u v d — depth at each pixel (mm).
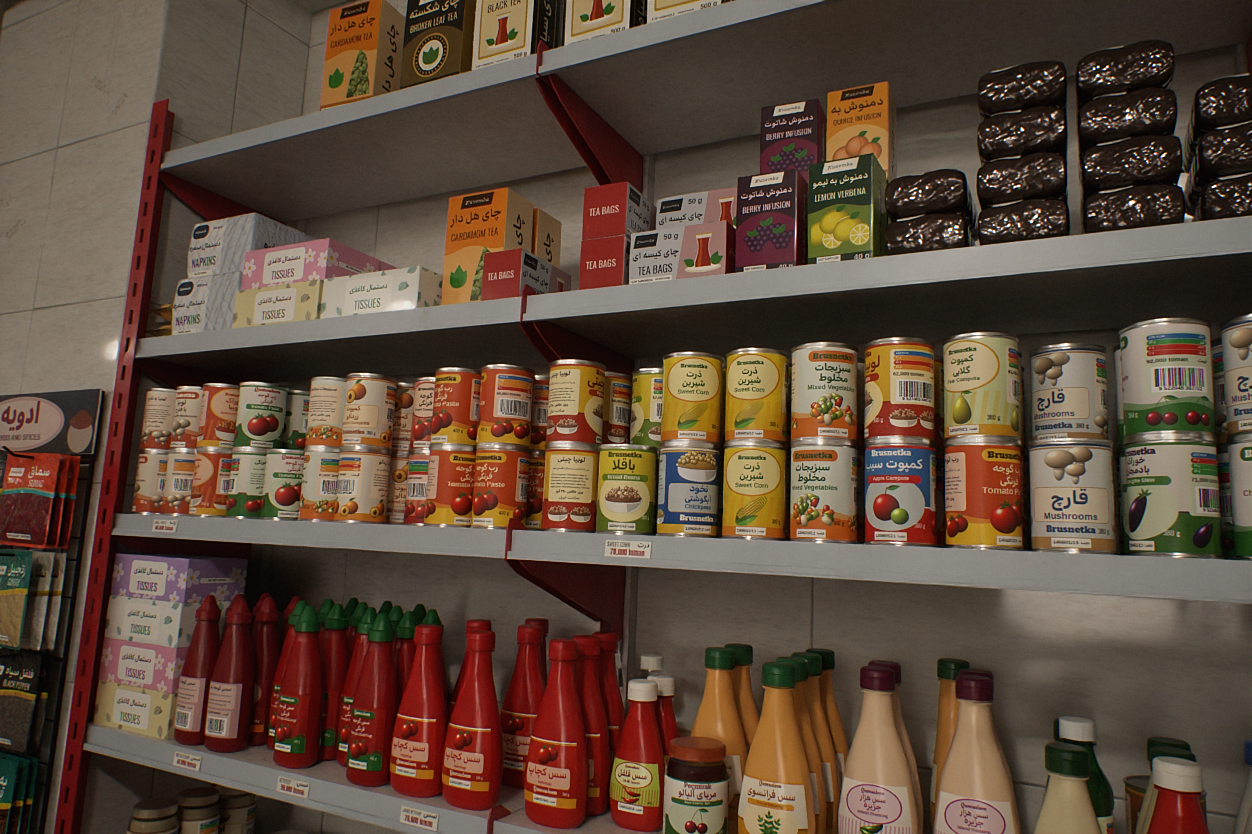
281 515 1300
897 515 875
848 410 932
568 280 1250
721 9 1050
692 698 1267
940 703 1022
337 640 1287
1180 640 1003
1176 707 995
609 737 1113
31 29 1832
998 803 853
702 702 1032
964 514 851
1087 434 879
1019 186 864
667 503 998
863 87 1038
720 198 1100
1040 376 915
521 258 1144
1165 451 774
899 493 878
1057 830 770
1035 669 1068
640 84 1198
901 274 898
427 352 1384
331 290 1312
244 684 1290
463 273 1253
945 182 904
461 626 1479
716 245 1015
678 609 1299
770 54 1111
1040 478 829
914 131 1244
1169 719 997
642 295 1039
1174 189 800
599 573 1247
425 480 1240
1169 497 767
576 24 1174
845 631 1181
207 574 1402
